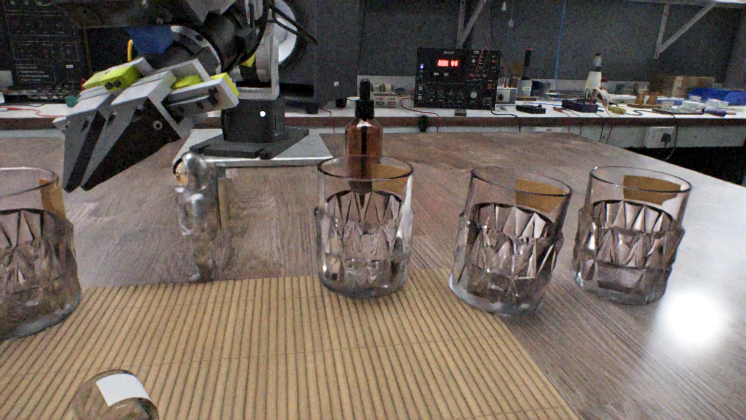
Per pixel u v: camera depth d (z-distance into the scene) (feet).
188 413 0.767
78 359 0.882
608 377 0.904
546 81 9.122
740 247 1.528
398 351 0.940
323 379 0.855
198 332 0.977
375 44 8.256
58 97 5.944
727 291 1.243
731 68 9.789
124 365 0.871
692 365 0.945
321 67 5.443
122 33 7.406
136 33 1.232
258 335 0.974
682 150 10.334
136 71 1.195
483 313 1.082
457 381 0.862
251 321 1.021
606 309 1.140
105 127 1.123
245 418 0.761
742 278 1.318
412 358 0.920
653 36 9.286
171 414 0.763
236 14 1.444
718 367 0.941
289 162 2.295
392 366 0.896
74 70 6.745
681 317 1.115
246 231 1.523
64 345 0.920
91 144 1.161
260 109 2.385
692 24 8.601
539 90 8.336
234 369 0.872
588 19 8.897
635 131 6.537
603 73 9.331
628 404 0.837
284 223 1.599
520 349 0.958
